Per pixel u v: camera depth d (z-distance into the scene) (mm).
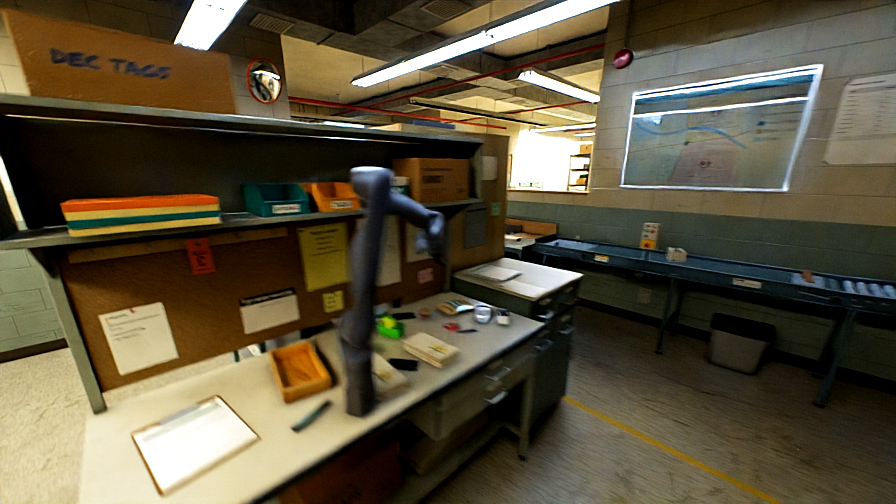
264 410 1059
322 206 1196
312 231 1413
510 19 2851
